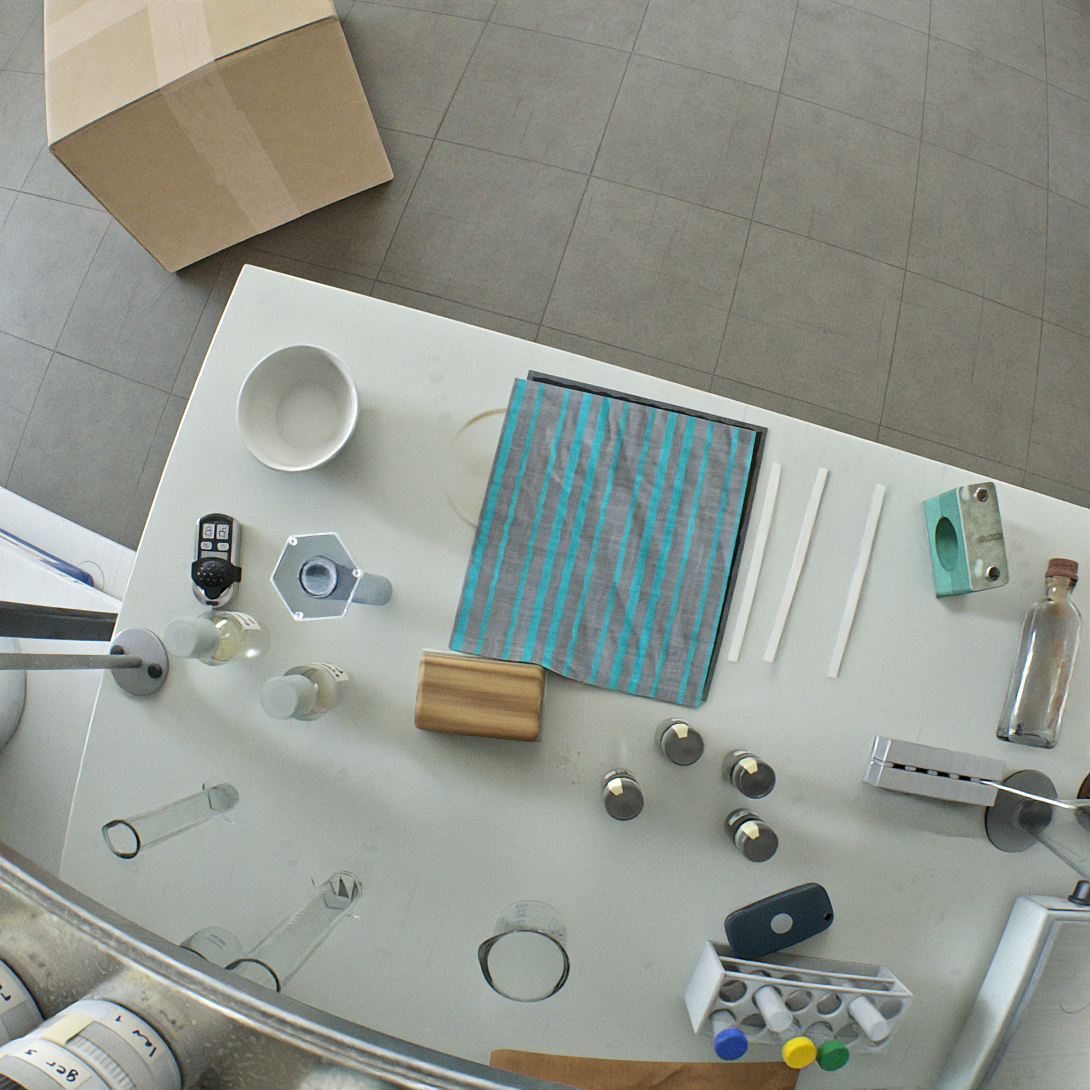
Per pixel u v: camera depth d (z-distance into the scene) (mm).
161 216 1414
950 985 475
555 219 1624
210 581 554
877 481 579
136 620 560
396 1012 483
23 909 168
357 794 528
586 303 1578
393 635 557
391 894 509
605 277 1591
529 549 569
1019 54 1742
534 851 517
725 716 540
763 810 521
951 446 1496
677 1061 469
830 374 1536
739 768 482
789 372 1538
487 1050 474
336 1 1789
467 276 1596
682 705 542
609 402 595
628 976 490
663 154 1659
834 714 537
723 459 583
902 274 1587
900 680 542
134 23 1168
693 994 465
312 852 517
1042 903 456
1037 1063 399
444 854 517
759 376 1537
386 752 536
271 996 174
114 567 1311
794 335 1556
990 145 1668
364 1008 483
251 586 566
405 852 517
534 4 1770
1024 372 1531
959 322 1560
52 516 1334
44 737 692
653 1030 478
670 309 1573
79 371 1563
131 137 1187
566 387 599
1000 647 544
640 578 563
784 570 564
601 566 566
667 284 1586
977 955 480
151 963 170
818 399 1524
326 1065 160
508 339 610
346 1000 485
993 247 1602
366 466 588
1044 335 1551
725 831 512
